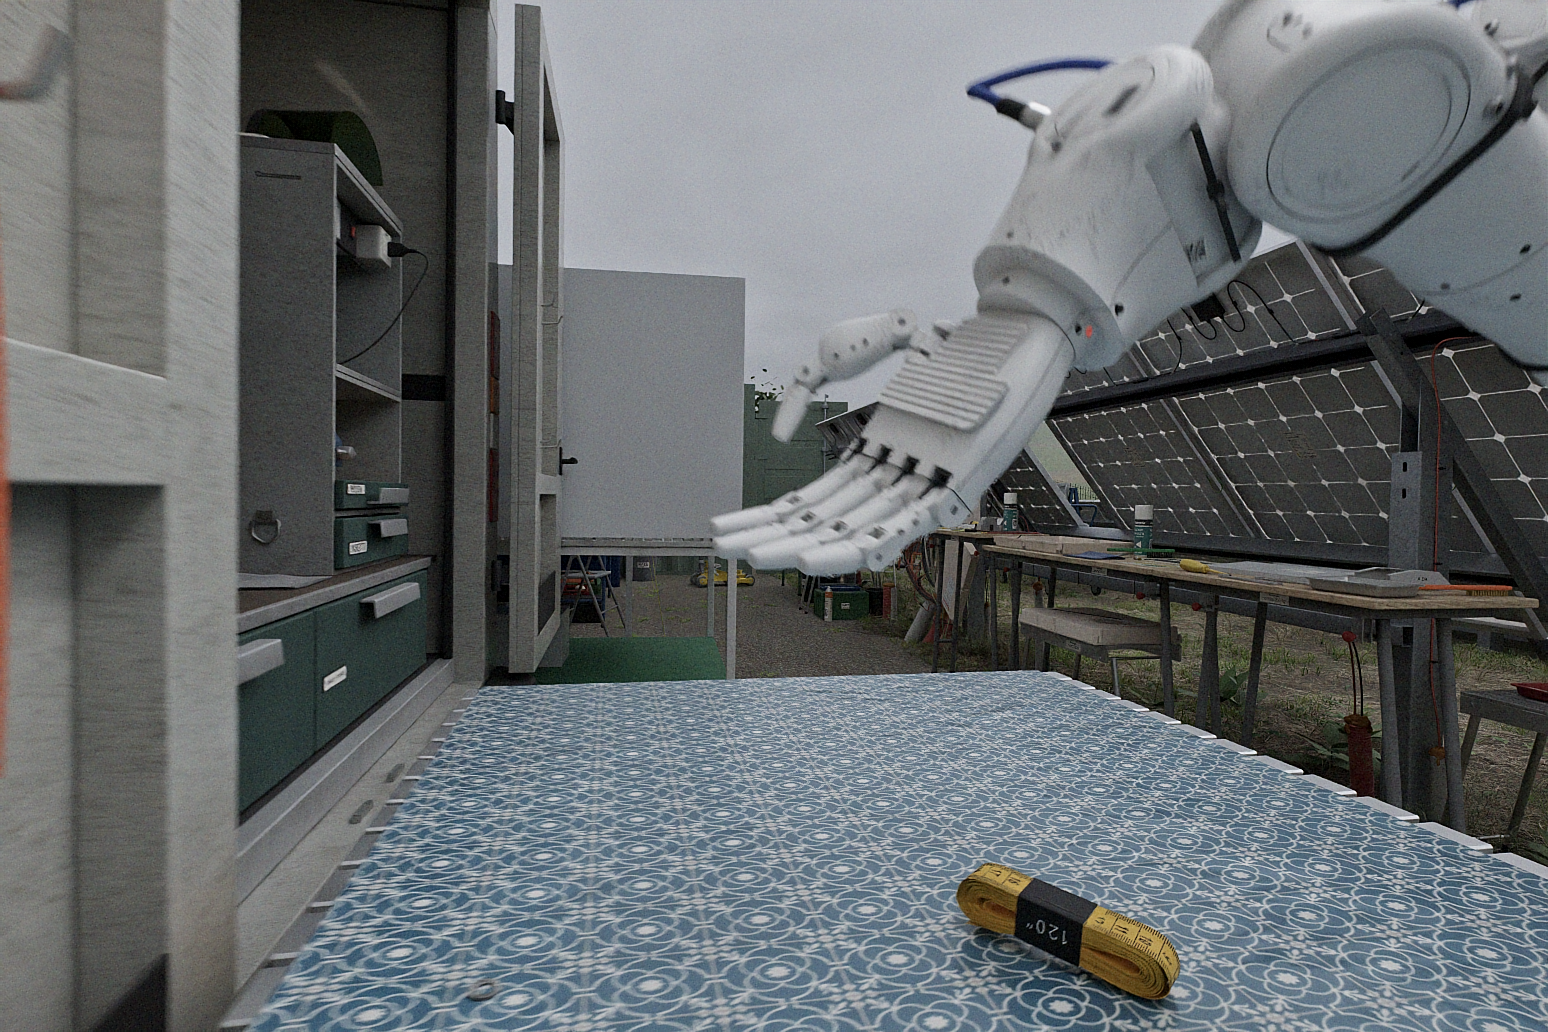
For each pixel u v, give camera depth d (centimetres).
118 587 42.4
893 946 37.1
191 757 45.1
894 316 38.1
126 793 42.7
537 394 208.6
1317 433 292.4
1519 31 49.1
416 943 36.7
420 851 46.1
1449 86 27.8
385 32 200.4
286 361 151.0
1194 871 45.2
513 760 62.1
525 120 205.5
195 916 45.7
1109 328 33.3
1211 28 34.1
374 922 38.4
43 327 39.7
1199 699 236.0
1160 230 32.9
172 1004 43.5
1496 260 33.3
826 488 36.3
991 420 31.7
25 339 38.6
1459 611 179.0
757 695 83.8
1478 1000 33.7
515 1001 32.6
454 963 35.2
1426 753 229.2
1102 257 32.0
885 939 37.7
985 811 53.4
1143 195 31.9
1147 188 31.8
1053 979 34.7
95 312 41.8
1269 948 37.4
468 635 206.0
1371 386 260.1
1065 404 398.0
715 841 48.1
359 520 162.4
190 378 44.5
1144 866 45.7
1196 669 464.0
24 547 38.7
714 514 299.1
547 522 264.9
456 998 32.7
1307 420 292.2
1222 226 33.5
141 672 42.7
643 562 902.1
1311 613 256.8
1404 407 231.9
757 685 88.3
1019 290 33.5
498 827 49.6
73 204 41.6
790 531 33.8
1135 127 31.2
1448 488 228.1
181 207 43.4
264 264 149.9
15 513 38.1
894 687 88.4
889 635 564.7
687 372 296.3
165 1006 42.8
